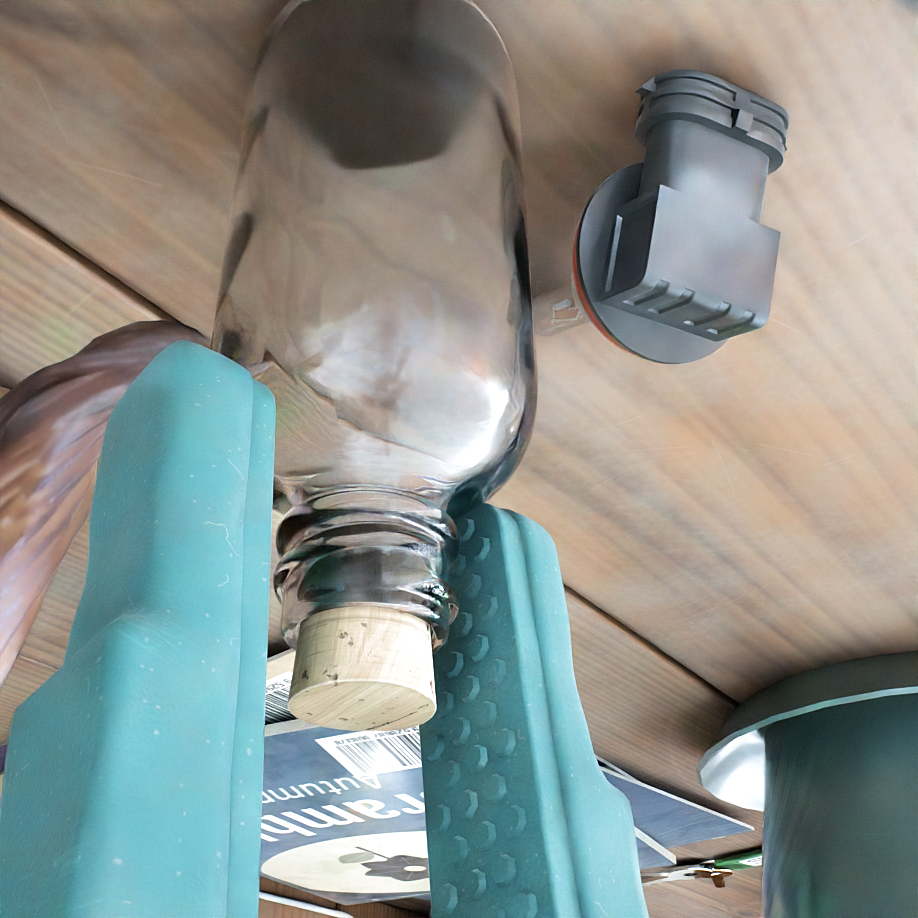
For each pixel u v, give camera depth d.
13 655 0.141
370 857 0.474
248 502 0.100
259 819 0.082
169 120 0.172
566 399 0.236
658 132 0.162
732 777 0.425
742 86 0.169
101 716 0.078
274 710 0.368
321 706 0.110
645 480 0.264
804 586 0.313
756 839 0.551
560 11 0.157
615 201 0.167
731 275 0.159
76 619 0.097
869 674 0.347
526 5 0.156
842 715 0.364
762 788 0.438
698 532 0.286
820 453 0.255
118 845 0.072
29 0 0.155
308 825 0.430
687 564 0.301
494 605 0.122
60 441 0.148
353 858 0.475
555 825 0.105
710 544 0.291
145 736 0.078
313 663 0.107
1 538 0.139
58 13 0.156
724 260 0.159
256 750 0.085
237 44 0.161
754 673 0.367
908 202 0.189
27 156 0.178
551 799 0.107
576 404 0.238
